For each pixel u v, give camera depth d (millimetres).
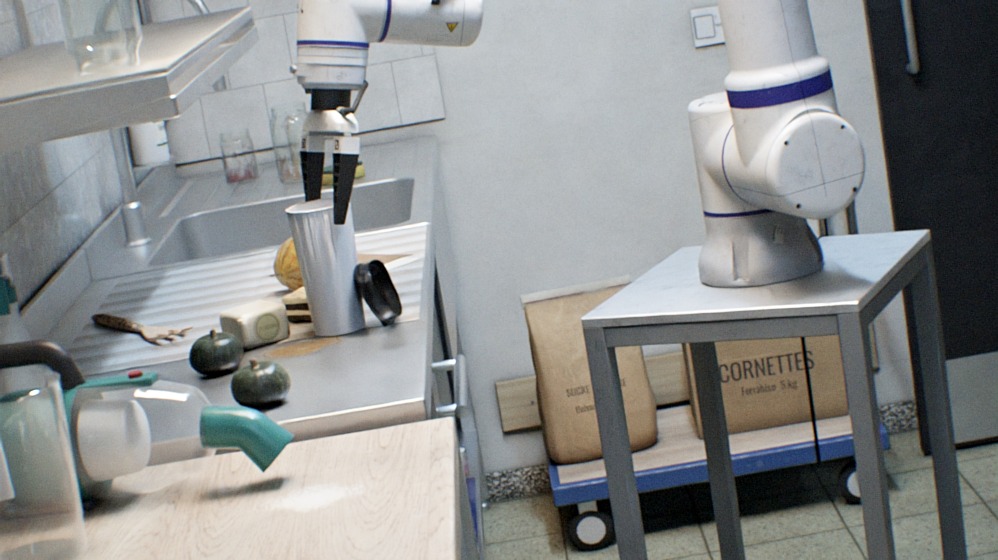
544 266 4890
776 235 3189
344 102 2818
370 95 4790
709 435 3613
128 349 2990
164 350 2941
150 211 4344
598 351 3181
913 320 4692
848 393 3026
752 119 3005
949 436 3428
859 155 3011
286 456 2363
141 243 3914
